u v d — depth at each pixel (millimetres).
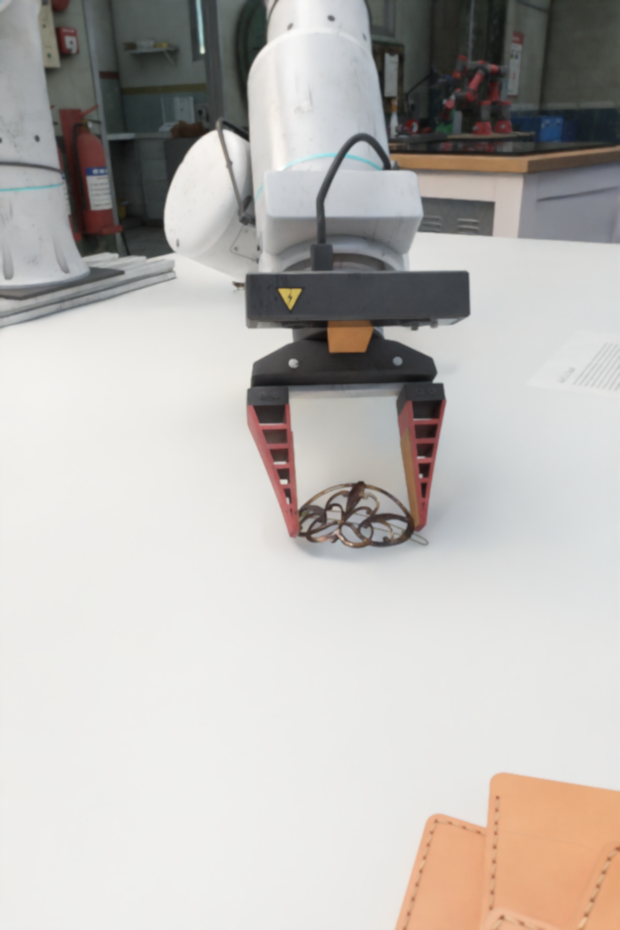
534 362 732
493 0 5482
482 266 1186
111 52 7401
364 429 588
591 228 2006
